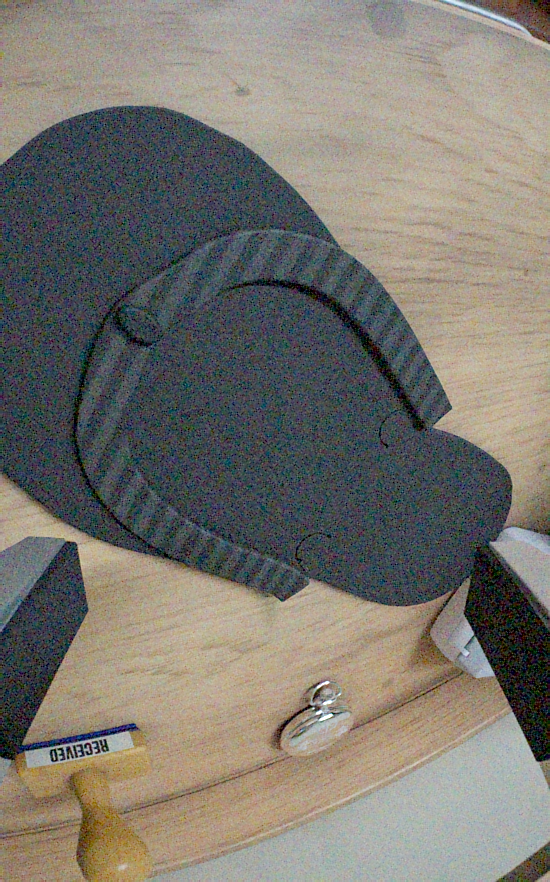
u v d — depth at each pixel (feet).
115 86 0.333
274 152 0.413
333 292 0.472
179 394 0.470
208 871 0.790
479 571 0.237
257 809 0.869
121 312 0.390
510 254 0.580
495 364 0.659
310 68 0.383
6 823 0.734
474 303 0.592
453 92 0.444
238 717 0.813
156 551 0.545
